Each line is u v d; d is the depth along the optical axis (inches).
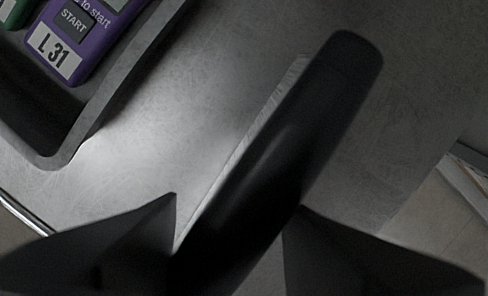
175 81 6.89
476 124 25.87
